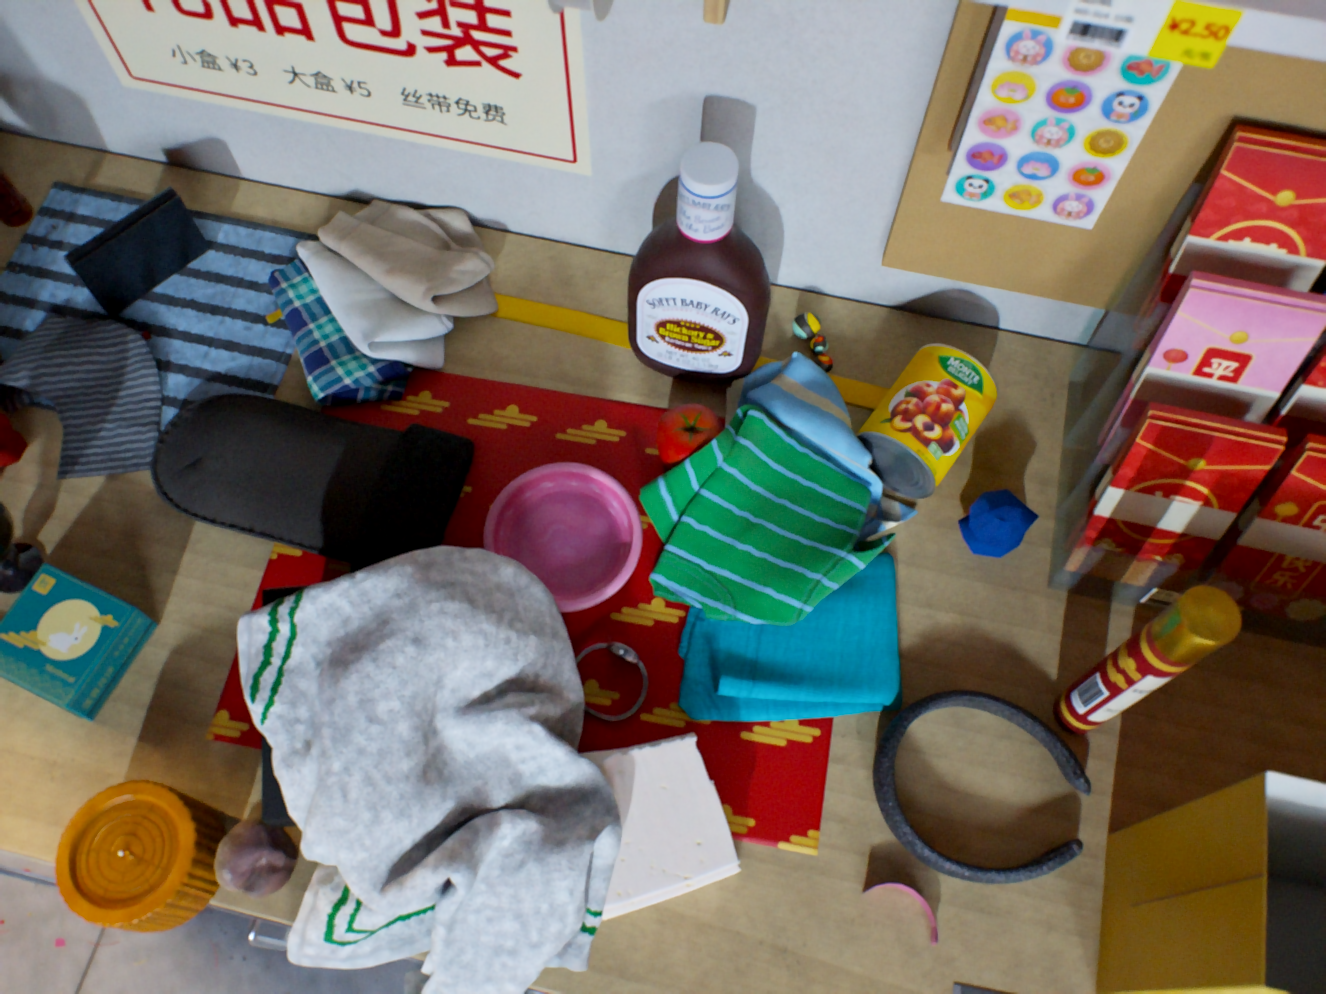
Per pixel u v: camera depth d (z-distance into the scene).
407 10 0.827
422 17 0.830
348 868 0.701
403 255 0.989
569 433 0.956
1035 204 0.743
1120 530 0.847
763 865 0.811
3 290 1.009
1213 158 0.761
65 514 0.923
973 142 0.707
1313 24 0.449
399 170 1.006
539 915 0.735
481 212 1.033
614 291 1.017
